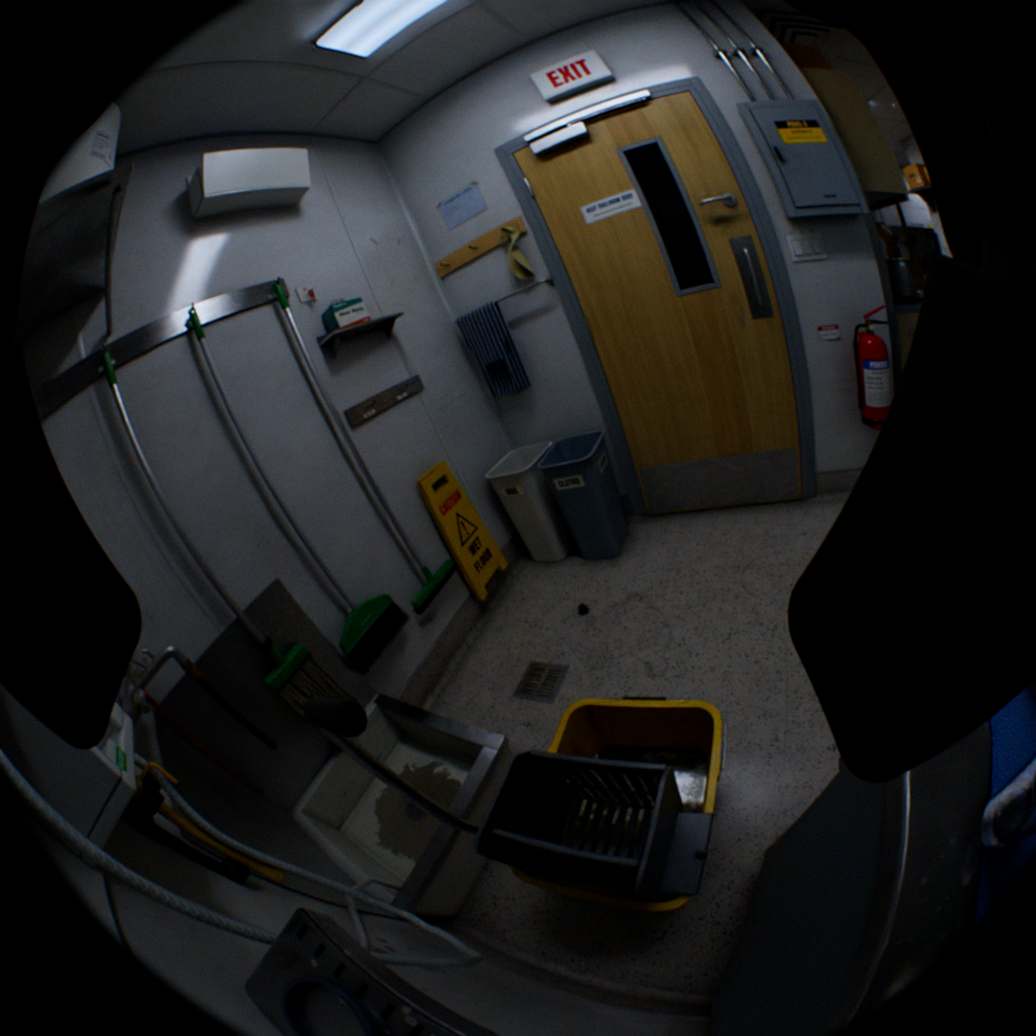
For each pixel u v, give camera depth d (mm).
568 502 1714
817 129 533
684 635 1266
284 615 965
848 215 770
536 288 1539
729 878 516
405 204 1434
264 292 891
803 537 1389
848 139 549
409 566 1449
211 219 632
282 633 948
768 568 1347
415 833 840
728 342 1348
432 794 965
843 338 1100
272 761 801
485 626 1740
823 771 632
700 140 846
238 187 599
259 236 827
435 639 1518
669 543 1755
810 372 1257
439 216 1441
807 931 103
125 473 550
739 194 942
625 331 1506
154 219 428
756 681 979
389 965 232
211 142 458
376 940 304
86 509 436
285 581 990
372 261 1311
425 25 403
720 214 1033
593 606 1593
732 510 1766
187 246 590
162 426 650
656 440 1755
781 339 1234
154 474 634
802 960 73
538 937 516
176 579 678
